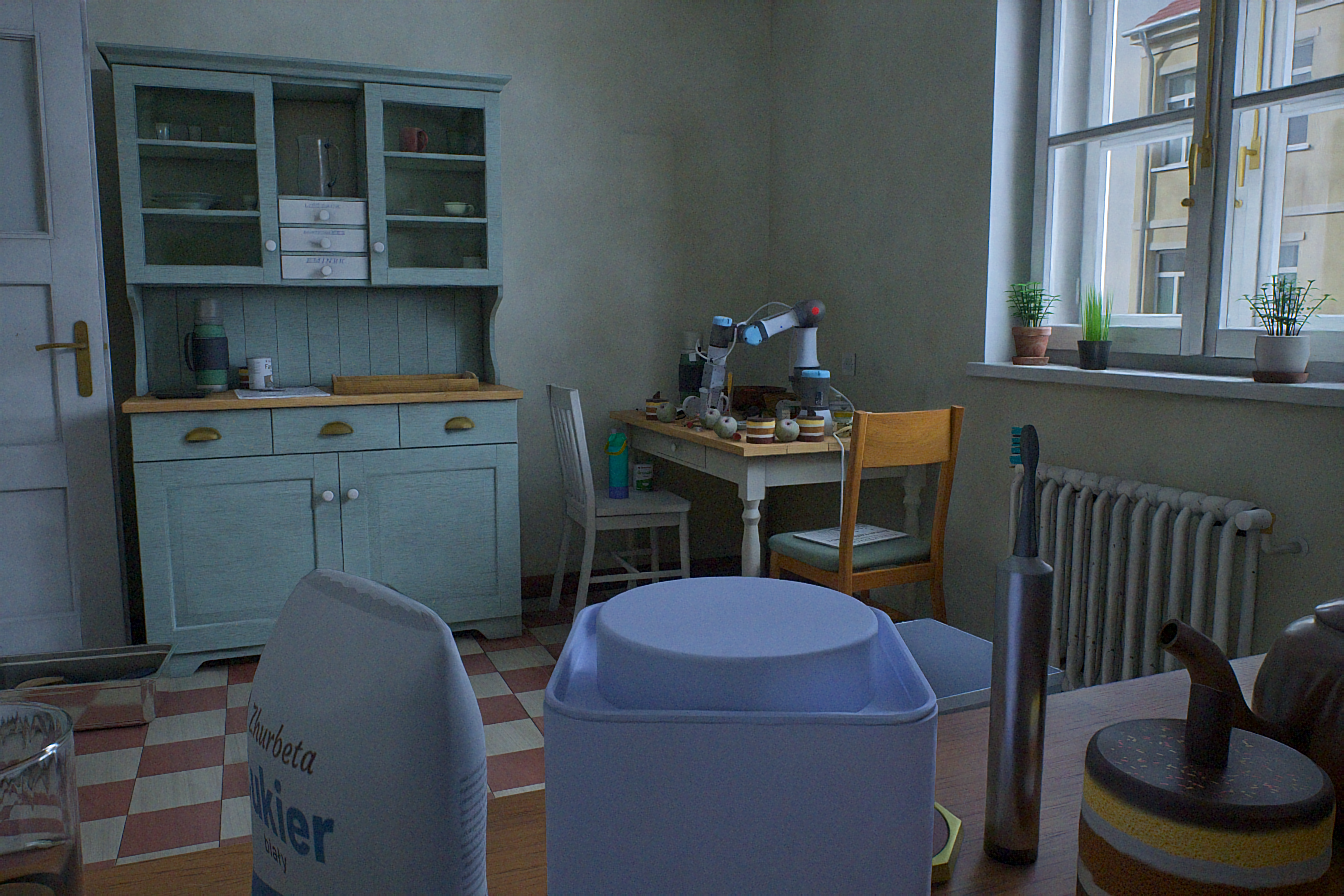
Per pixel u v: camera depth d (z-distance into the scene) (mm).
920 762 252
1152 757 384
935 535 2958
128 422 3459
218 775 2515
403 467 3360
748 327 3206
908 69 3341
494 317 3730
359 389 3309
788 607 301
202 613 3179
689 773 251
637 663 268
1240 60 2374
